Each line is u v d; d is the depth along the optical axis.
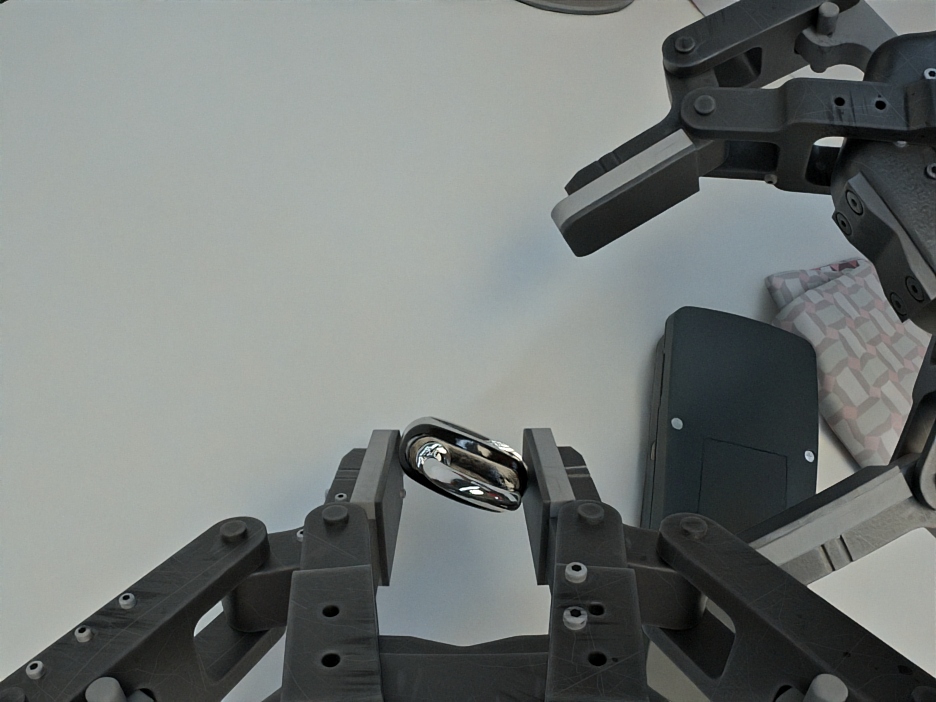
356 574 0.080
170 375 0.218
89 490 0.193
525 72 0.321
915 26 0.269
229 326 0.230
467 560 0.189
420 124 0.293
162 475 0.198
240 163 0.276
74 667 0.063
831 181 0.116
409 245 0.253
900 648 0.172
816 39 0.115
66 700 0.058
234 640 0.095
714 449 0.186
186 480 0.198
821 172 0.125
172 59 0.323
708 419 0.191
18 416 0.205
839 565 0.093
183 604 0.078
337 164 0.277
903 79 0.099
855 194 0.103
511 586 0.186
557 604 0.073
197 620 0.081
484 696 0.065
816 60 0.120
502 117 0.299
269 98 0.302
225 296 0.237
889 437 0.190
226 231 0.254
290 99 0.302
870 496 0.090
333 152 0.281
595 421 0.216
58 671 0.062
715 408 0.193
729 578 0.082
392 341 0.229
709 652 0.089
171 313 0.232
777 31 0.115
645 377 0.226
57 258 0.245
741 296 0.248
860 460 0.199
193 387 0.216
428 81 0.313
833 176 0.114
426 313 0.236
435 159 0.280
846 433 0.201
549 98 0.309
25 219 0.257
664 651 0.095
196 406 0.212
